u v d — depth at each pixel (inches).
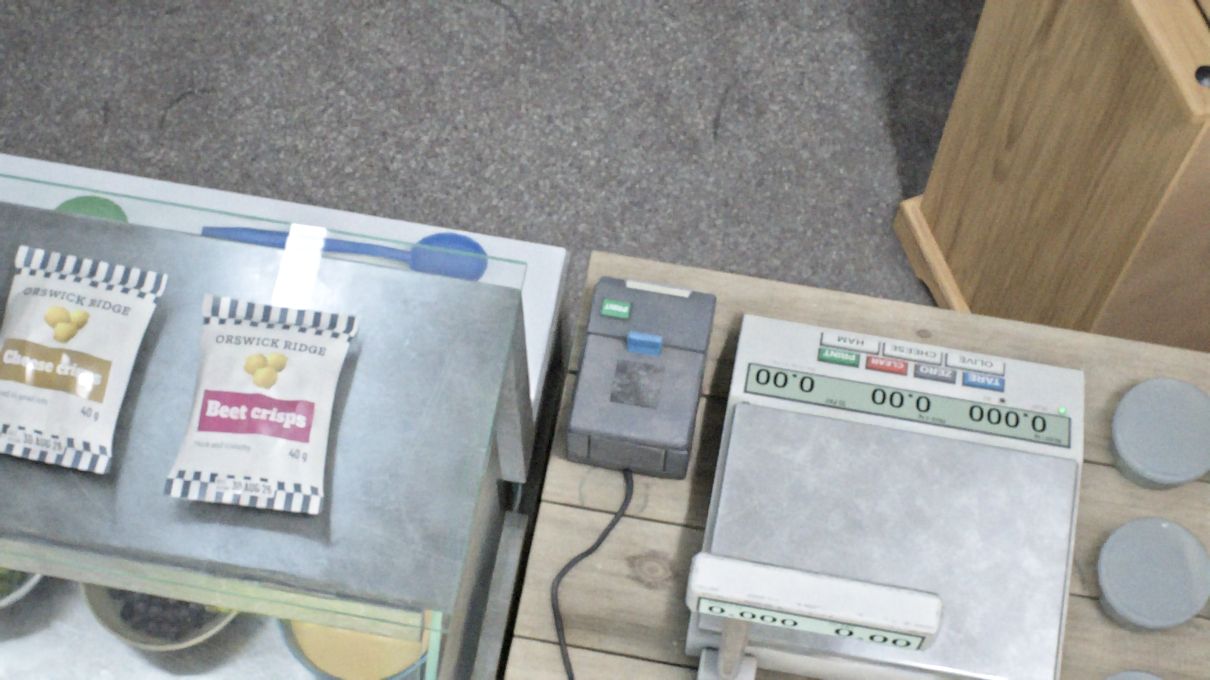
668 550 79.24
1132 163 89.32
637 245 122.74
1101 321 100.49
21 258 67.95
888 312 82.74
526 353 73.39
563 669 77.60
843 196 123.84
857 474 76.25
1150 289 98.78
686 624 78.20
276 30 128.07
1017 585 74.71
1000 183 105.58
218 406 65.58
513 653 77.82
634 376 77.31
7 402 65.77
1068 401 79.09
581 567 79.01
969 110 106.23
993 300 112.85
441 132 125.49
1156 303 101.23
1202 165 85.88
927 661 73.73
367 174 124.49
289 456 65.14
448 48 127.57
